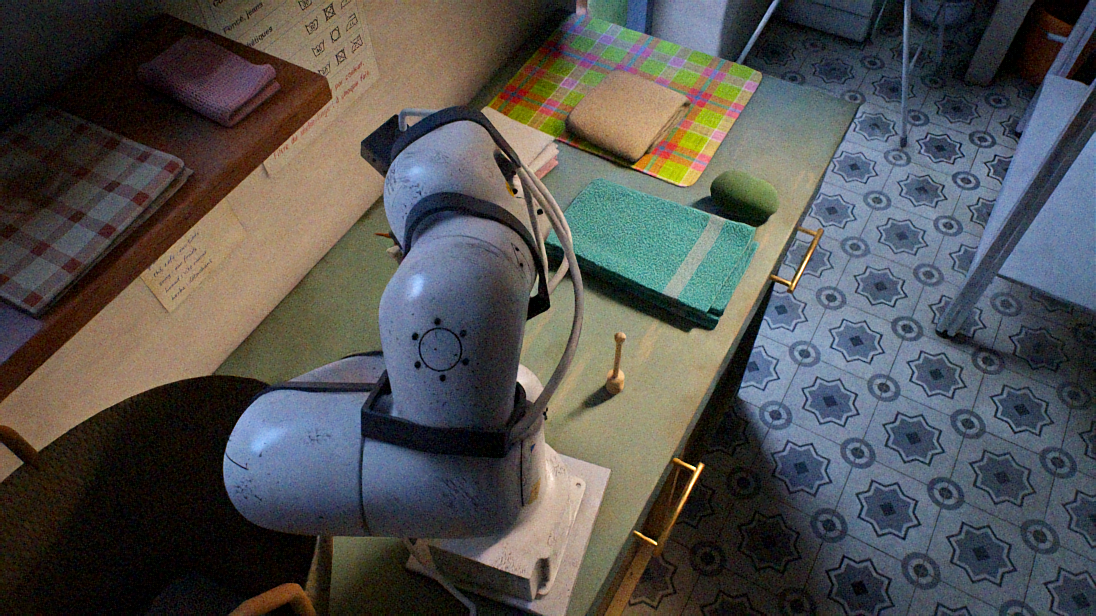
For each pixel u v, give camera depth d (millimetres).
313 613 615
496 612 814
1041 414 1920
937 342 2045
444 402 406
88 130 622
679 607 1686
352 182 1087
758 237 1089
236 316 989
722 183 1085
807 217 2300
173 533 820
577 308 514
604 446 917
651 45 1331
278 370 988
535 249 517
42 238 561
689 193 1140
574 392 958
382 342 421
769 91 1261
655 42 1335
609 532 858
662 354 986
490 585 809
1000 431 1898
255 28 829
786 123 1217
